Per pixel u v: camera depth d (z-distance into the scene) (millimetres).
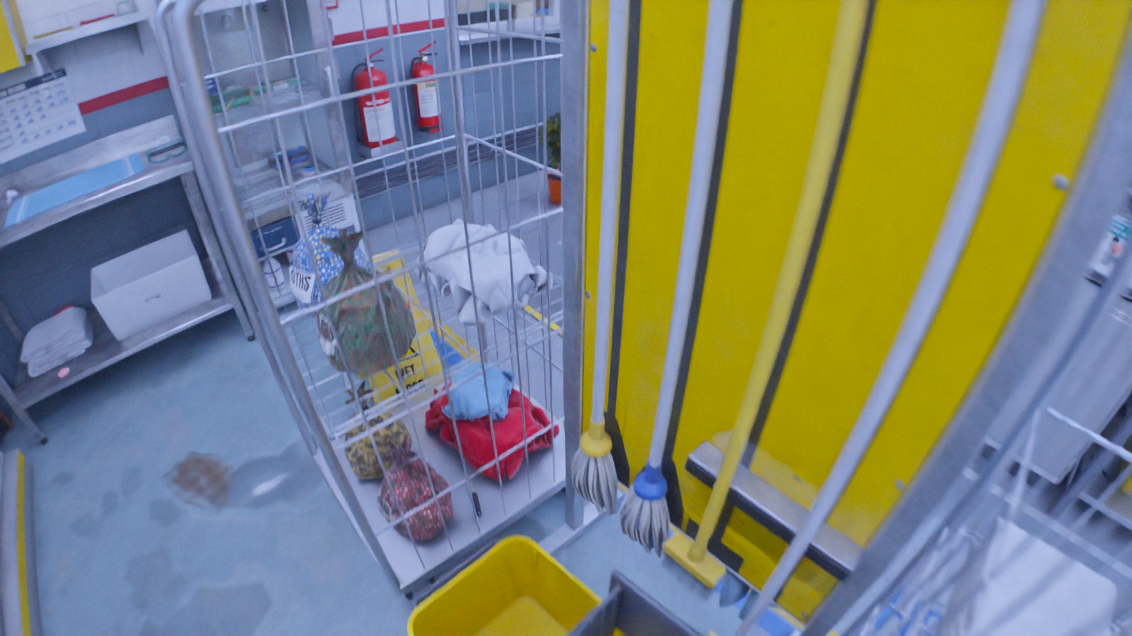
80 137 1810
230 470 1717
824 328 669
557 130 3204
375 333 993
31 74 1541
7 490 1386
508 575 1212
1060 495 1516
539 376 2159
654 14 648
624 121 773
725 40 563
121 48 1775
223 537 1501
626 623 939
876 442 672
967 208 430
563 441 1679
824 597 871
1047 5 335
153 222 2227
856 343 640
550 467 1597
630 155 795
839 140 548
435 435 1686
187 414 1919
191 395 2007
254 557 1458
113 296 1834
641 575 1481
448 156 3299
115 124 1903
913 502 645
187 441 1807
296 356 2228
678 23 630
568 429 1296
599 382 1036
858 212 569
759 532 938
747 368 801
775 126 600
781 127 595
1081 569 579
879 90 490
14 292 1827
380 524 1414
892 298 578
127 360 2169
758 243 693
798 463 798
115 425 1840
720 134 663
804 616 930
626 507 1123
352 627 1317
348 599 1383
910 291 558
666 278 852
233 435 1849
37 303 1930
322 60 1982
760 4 540
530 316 2479
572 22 741
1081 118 354
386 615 1355
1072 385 1380
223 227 1108
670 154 738
